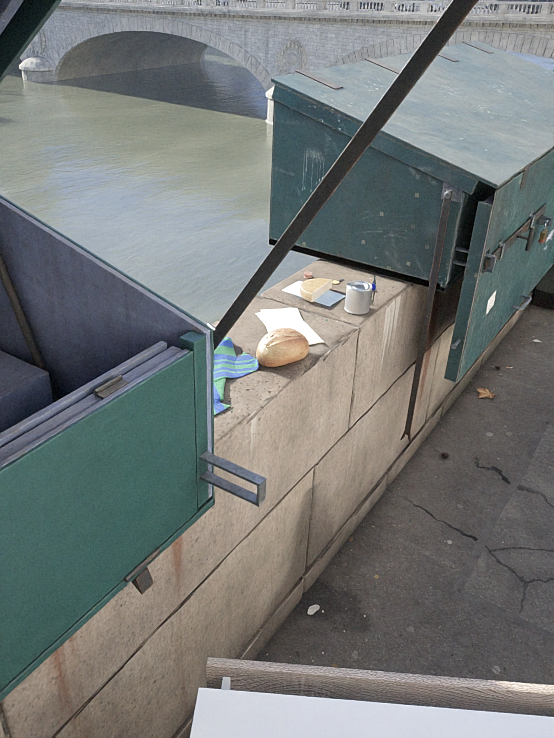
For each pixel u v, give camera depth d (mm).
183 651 1609
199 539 1501
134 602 1351
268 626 2032
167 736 1680
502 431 3054
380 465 2549
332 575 2291
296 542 2034
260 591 1909
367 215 2190
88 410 905
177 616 1528
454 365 2244
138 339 1166
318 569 2258
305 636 2079
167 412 1046
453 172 1966
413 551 2401
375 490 2554
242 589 1795
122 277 1129
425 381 2728
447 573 2321
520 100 2799
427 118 2246
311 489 2008
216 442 1444
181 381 1052
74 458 895
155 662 1505
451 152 2031
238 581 1757
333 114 2091
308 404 1789
